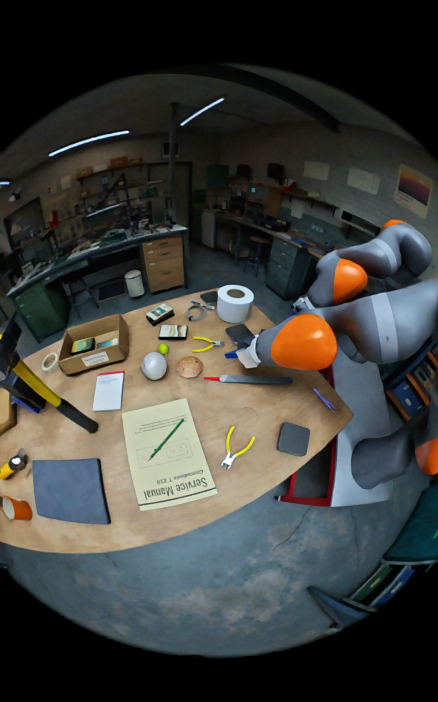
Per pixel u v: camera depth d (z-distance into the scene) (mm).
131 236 1614
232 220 2473
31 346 1659
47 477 320
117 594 337
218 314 804
